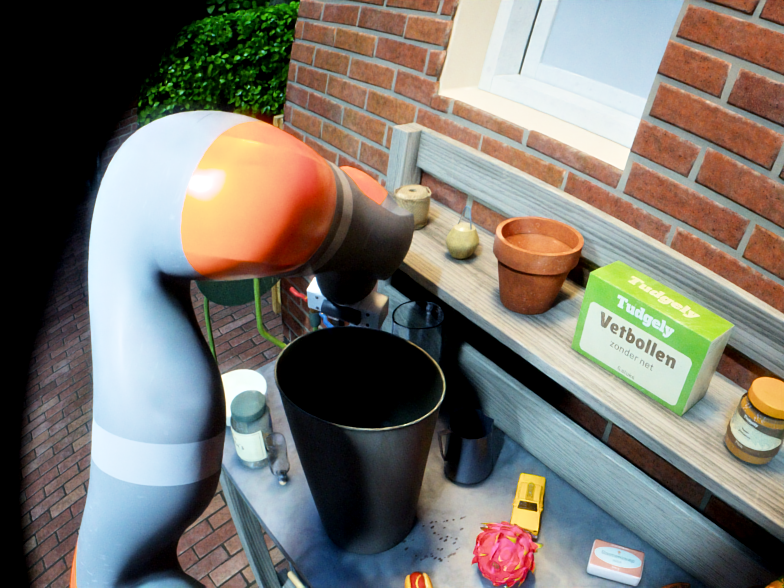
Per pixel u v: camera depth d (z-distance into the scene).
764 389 0.771
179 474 0.337
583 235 0.913
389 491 0.784
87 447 1.455
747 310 0.842
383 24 0.905
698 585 1.071
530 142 0.899
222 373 1.987
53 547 1.161
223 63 2.612
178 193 0.261
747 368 0.920
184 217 0.271
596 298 0.796
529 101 0.988
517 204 0.945
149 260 0.283
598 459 1.055
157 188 0.252
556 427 1.071
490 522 1.009
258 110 3.237
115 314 0.275
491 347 1.185
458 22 0.858
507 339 0.841
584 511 1.098
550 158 0.901
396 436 0.708
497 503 1.041
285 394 0.722
